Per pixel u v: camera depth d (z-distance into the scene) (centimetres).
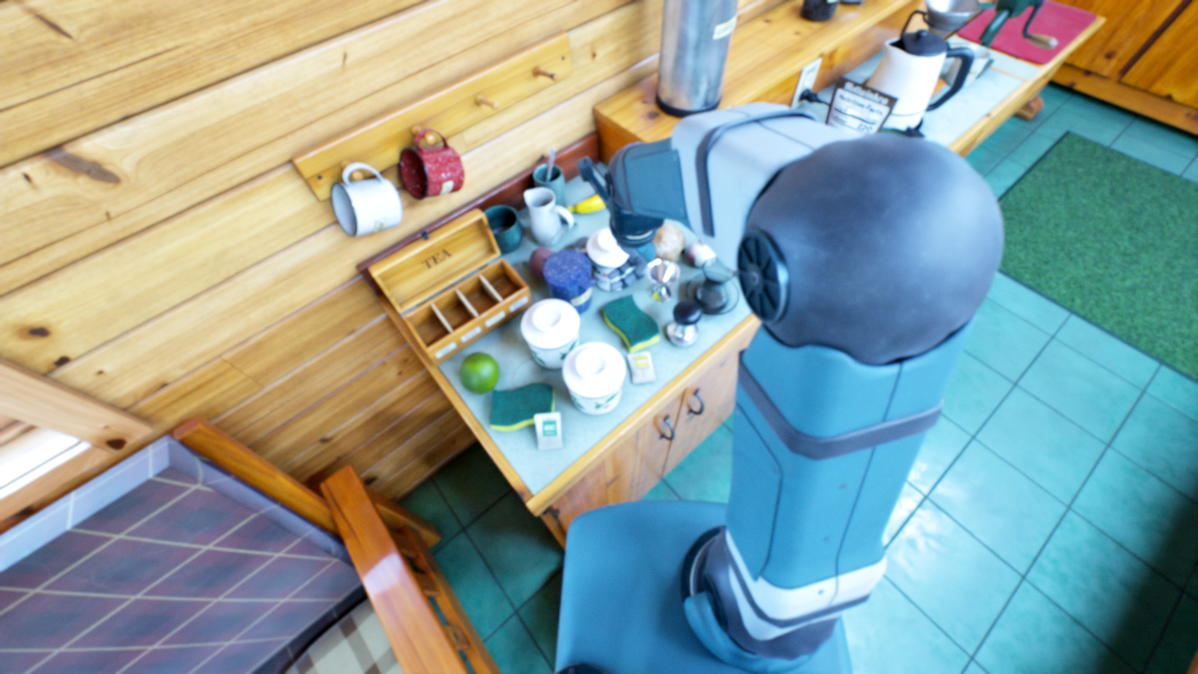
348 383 110.8
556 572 149.0
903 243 16.0
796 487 24.1
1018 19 225.2
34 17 47.8
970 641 134.1
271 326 88.2
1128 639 132.5
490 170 98.1
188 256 71.0
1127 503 151.3
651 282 95.8
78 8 49.3
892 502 26.5
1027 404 170.6
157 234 66.6
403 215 91.2
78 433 75.0
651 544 54.0
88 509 67.2
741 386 26.8
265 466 89.7
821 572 29.2
